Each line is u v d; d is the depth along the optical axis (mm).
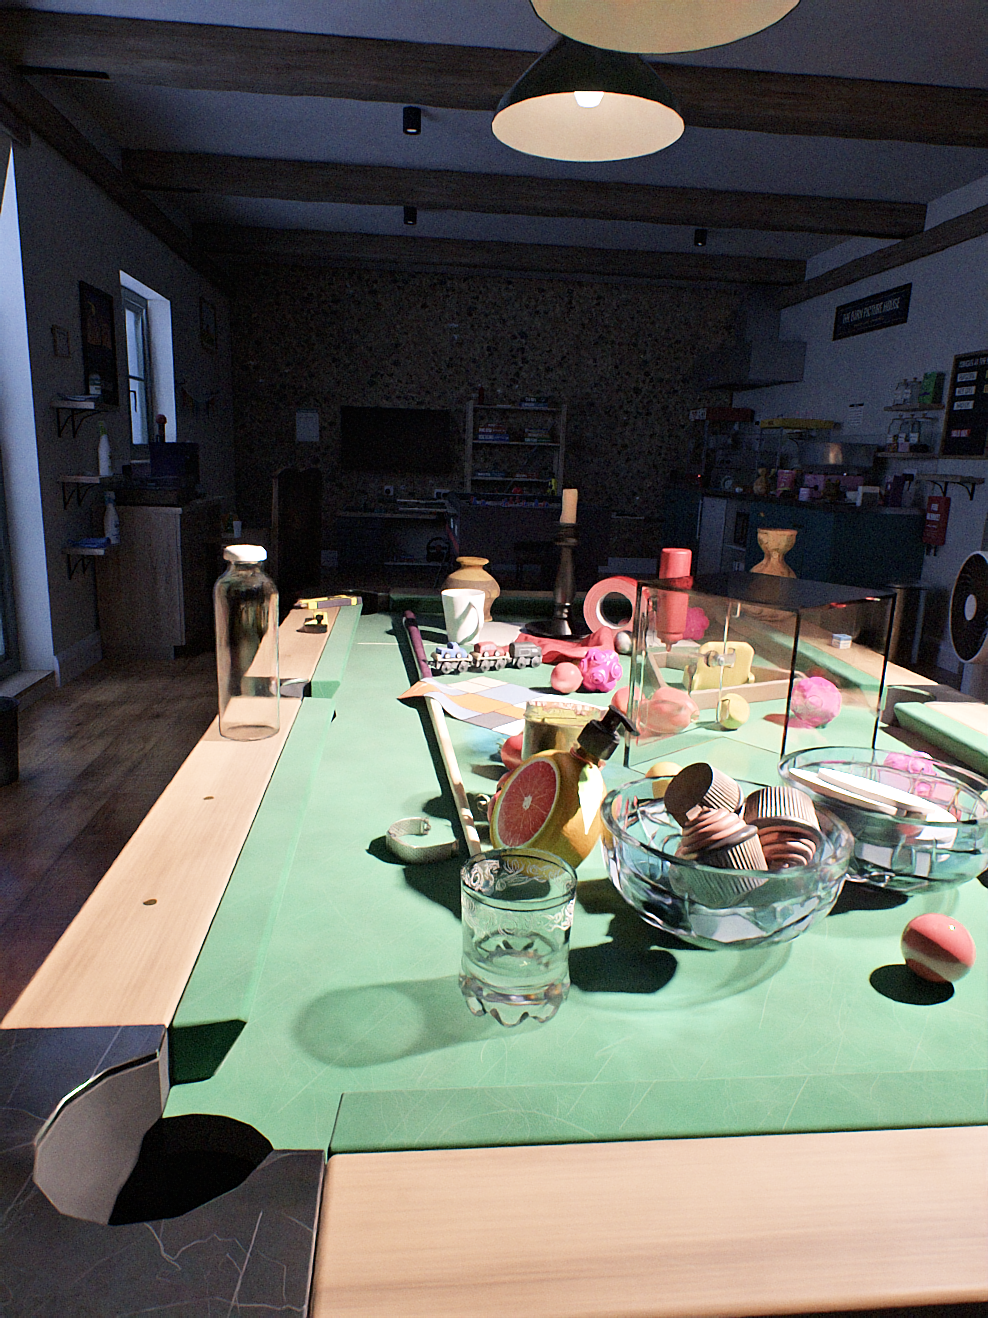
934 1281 370
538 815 752
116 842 2588
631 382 8606
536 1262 372
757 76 3709
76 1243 371
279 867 711
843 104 3764
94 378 4288
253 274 8048
